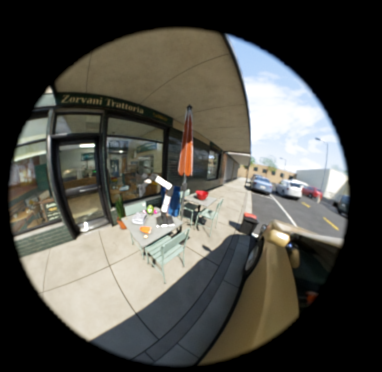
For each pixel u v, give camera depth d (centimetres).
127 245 148.7
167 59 42.5
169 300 72.6
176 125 249.8
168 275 106.4
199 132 335.3
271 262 45.5
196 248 158.7
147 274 103.7
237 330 17.9
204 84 86.5
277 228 69.8
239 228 212.7
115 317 39.1
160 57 38.5
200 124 257.0
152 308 60.6
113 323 31.8
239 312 34.3
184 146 121.4
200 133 345.8
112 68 37.8
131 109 139.5
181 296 78.3
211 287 88.2
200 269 117.0
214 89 94.0
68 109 55.4
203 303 68.4
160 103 150.6
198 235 193.8
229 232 201.6
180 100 139.7
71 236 113.7
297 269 24.7
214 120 213.3
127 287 79.0
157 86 95.6
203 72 61.7
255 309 23.6
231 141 374.8
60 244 92.0
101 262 101.4
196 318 51.5
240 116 157.1
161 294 79.1
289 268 25.4
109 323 30.0
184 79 80.1
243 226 188.7
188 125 110.6
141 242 78.4
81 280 61.1
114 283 78.5
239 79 57.0
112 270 95.7
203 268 118.5
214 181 623.3
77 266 76.3
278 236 43.3
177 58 41.3
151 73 64.8
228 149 555.1
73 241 114.8
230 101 115.3
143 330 34.5
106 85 64.7
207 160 464.1
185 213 285.7
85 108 76.7
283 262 33.1
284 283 20.7
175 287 89.8
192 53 32.6
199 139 361.5
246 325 17.1
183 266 121.2
